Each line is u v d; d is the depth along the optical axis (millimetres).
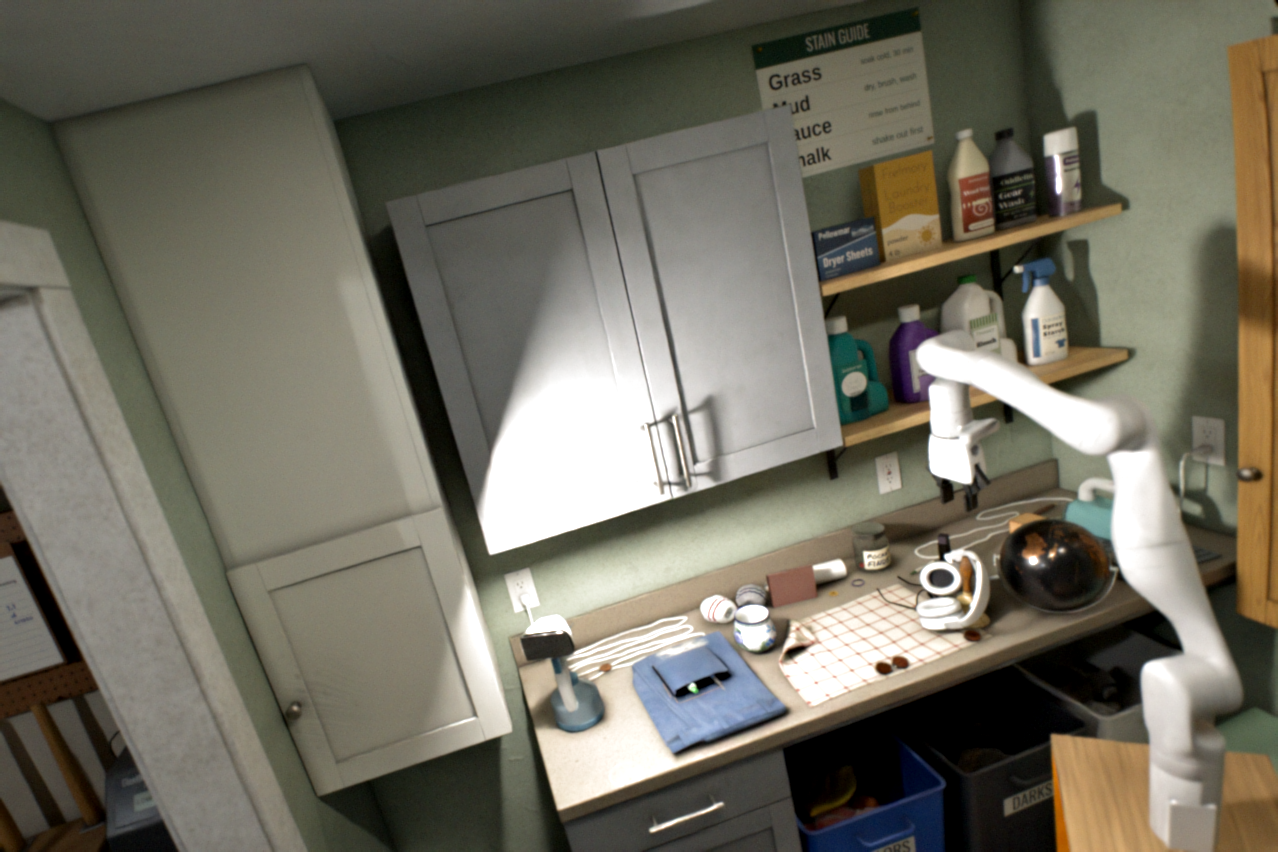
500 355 1349
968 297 1662
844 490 1895
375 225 1541
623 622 1840
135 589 989
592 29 1341
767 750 1371
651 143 1307
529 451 1400
